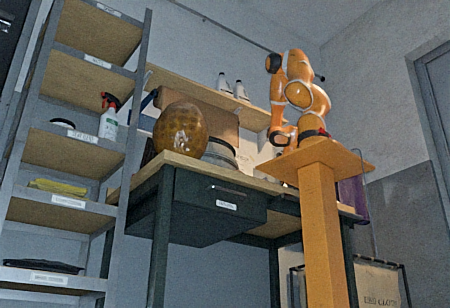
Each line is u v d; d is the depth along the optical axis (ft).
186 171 5.025
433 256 7.420
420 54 9.196
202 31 9.162
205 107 6.836
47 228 5.629
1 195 4.250
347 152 4.998
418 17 9.190
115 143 5.254
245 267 7.372
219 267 7.060
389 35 9.752
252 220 5.406
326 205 4.991
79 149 5.420
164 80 7.299
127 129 7.065
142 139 7.162
